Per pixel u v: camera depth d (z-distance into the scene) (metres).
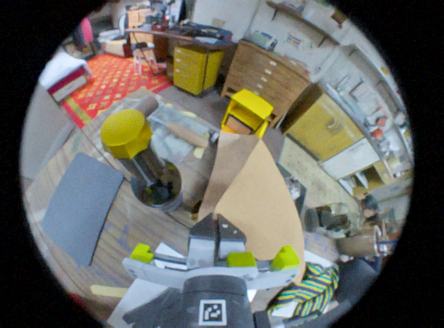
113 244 0.150
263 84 1.223
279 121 1.525
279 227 0.149
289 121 1.630
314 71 1.111
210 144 0.296
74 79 0.966
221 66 1.659
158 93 1.399
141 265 0.069
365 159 1.002
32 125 0.367
